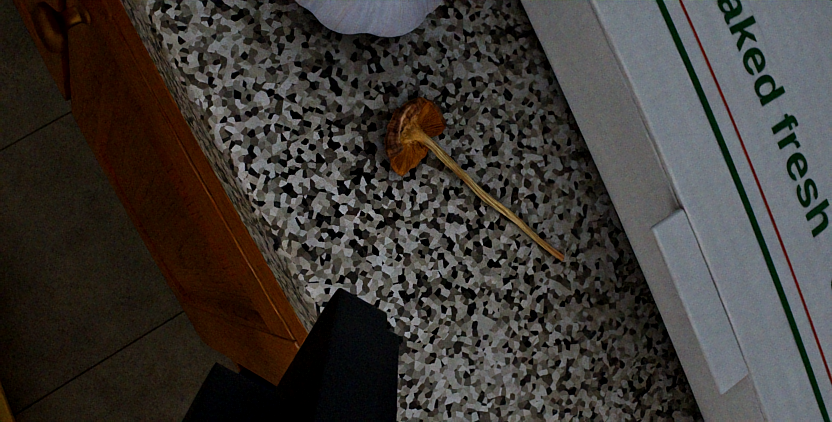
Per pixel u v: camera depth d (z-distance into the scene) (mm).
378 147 269
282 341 491
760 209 271
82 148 1084
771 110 276
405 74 275
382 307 266
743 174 269
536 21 282
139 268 1101
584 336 292
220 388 69
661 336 305
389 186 270
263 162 255
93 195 1085
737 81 271
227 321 671
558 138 294
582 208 296
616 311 298
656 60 259
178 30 249
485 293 279
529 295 285
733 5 274
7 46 1055
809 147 282
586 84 274
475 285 278
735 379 262
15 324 1034
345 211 264
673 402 305
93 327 1072
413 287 270
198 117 258
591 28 259
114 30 443
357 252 264
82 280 1071
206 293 766
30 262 1047
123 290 1090
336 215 263
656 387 302
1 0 1055
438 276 274
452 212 277
